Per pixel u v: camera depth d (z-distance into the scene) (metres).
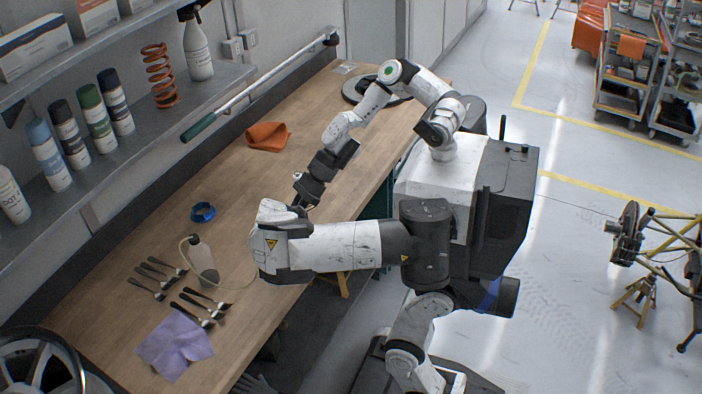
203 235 1.545
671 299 2.197
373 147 1.882
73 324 1.262
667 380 1.833
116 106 1.210
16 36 0.850
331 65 2.506
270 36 2.026
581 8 4.417
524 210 0.881
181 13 1.469
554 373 1.978
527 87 4.099
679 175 3.025
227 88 1.465
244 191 1.713
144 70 1.454
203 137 1.832
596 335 2.104
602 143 3.375
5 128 1.041
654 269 1.995
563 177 3.074
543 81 4.192
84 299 1.339
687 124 3.307
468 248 0.970
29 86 0.840
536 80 4.209
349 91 2.197
